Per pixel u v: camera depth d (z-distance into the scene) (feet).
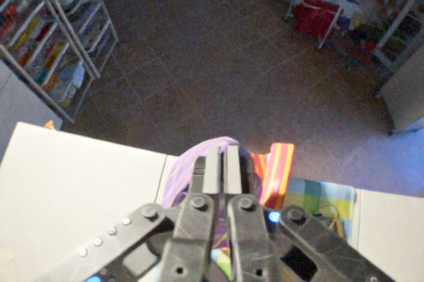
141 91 5.761
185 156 0.924
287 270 0.268
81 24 4.701
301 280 0.247
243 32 6.556
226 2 7.138
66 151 1.545
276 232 0.260
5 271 1.184
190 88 5.777
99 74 5.908
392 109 5.098
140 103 5.627
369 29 6.905
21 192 1.421
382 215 1.347
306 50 6.322
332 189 1.419
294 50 6.307
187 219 0.265
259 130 5.335
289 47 6.348
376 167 4.931
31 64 3.790
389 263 1.210
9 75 3.260
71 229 1.339
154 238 0.268
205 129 5.350
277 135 5.286
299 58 6.191
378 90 5.551
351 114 5.509
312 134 5.293
